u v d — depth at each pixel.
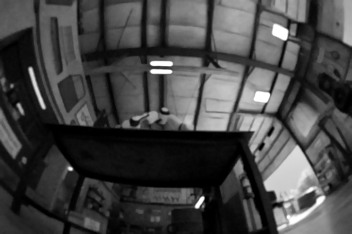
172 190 7.260
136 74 4.880
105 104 5.407
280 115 5.362
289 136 4.521
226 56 3.857
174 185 1.344
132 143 0.883
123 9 3.239
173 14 3.566
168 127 6.551
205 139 0.912
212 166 1.156
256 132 6.089
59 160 2.810
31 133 3.078
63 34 2.089
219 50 4.250
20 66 1.525
